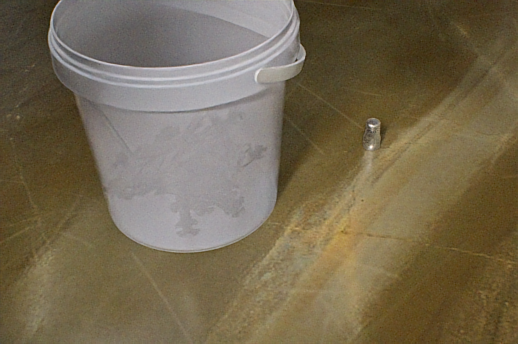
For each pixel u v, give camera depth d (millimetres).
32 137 787
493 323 574
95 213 688
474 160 734
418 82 851
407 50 909
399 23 965
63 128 798
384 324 576
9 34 971
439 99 822
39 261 641
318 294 602
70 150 766
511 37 928
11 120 813
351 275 617
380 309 588
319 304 594
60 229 672
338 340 565
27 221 682
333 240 651
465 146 753
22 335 577
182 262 635
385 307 589
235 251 643
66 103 837
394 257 632
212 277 620
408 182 710
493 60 885
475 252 634
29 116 818
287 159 744
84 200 703
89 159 753
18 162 753
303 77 866
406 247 641
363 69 877
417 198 692
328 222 669
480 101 817
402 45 919
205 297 603
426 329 571
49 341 572
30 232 670
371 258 632
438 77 858
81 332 578
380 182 712
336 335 569
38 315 593
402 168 728
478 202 685
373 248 642
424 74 864
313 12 997
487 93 829
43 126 802
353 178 718
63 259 642
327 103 822
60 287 616
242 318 585
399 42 926
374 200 691
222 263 633
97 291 611
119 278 622
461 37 931
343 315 584
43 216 687
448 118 793
